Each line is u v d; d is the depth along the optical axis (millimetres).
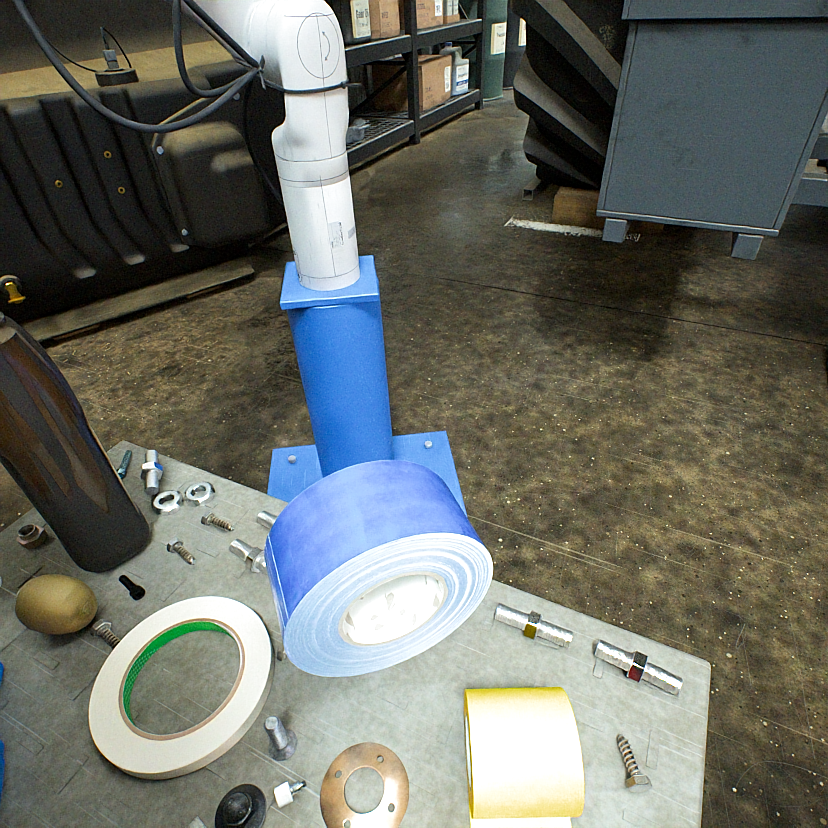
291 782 321
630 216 999
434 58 3705
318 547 297
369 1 2872
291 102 601
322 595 292
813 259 1985
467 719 298
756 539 1038
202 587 427
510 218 2432
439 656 376
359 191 2822
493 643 382
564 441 1274
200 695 362
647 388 1420
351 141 3017
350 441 914
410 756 329
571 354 1559
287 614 296
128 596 423
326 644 323
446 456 1232
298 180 666
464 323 1720
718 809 710
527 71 1934
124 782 324
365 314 783
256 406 1425
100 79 1542
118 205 1636
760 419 1307
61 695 366
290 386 1489
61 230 1600
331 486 322
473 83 4532
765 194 888
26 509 1173
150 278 1872
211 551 453
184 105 1614
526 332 1663
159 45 1885
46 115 1450
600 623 390
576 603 948
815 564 990
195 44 2009
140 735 332
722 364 1491
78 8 1634
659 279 1907
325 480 327
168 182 1674
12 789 324
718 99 841
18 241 1528
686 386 1420
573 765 271
